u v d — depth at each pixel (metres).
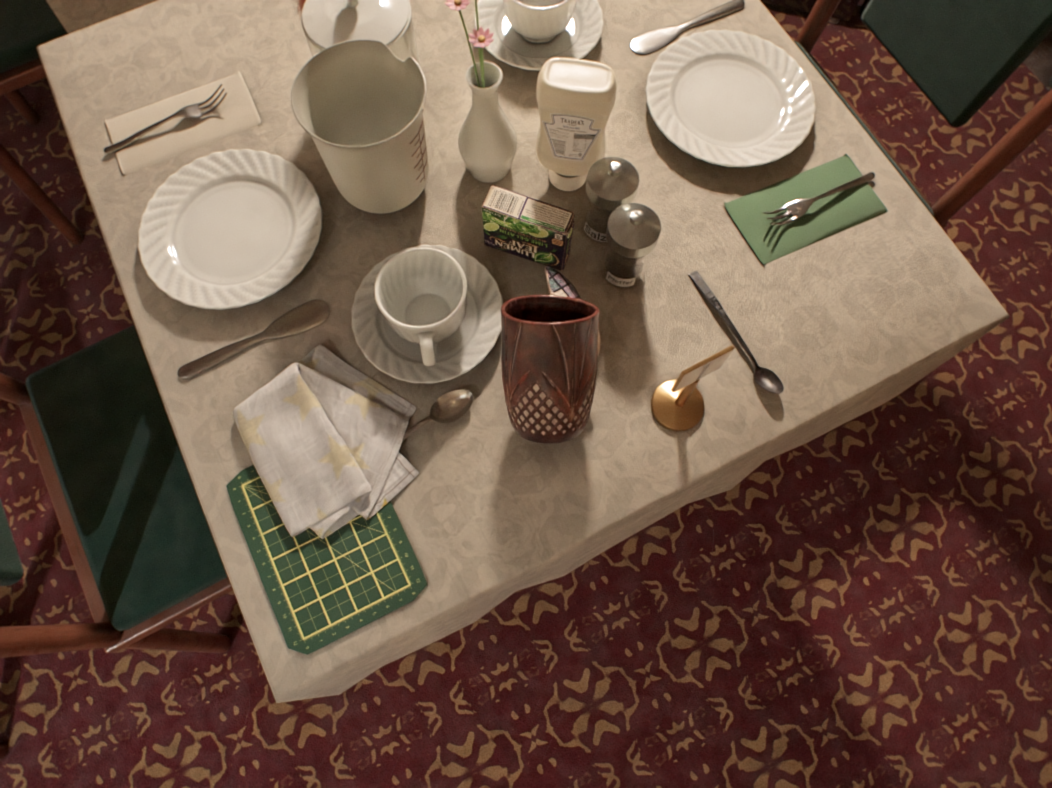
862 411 0.858
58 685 1.294
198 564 0.903
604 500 0.654
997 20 0.889
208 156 0.745
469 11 0.834
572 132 0.670
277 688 0.601
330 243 0.735
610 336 0.706
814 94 0.777
